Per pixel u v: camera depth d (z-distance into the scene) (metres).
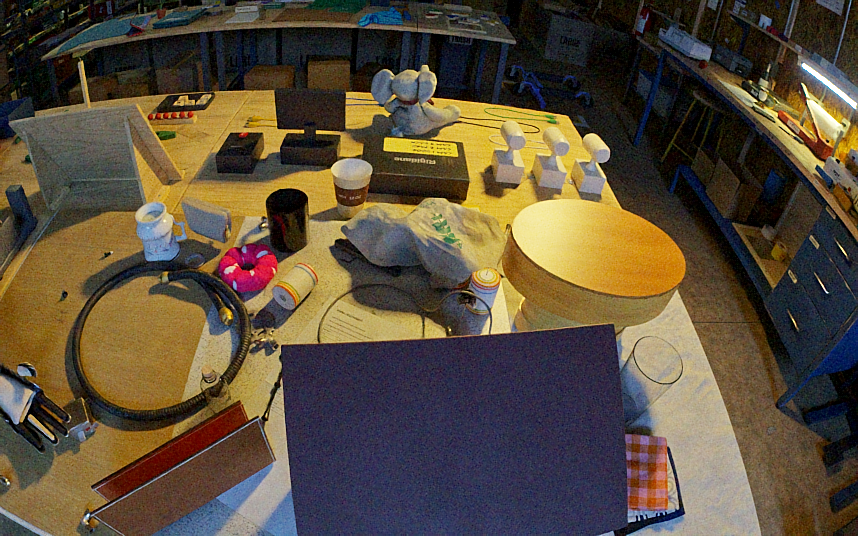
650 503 0.558
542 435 0.367
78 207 0.978
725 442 0.652
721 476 0.602
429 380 0.366
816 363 1.406
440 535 0.331
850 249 1.247
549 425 0.370
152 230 0.765
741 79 2.513
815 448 1.447
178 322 0.728
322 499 0.325
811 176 1.453
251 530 0.504
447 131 1.398
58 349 0.634
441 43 3.175
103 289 0.734
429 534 0.330
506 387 0.374
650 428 0.674
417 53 3.054
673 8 3.610
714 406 0.709
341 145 1.274
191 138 1.252
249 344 0.705
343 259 0.888
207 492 0.496
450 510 0.338
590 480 0.361
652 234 0.724
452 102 1.569
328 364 0.356
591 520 0.351
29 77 2.773
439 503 0.339
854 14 1.392
